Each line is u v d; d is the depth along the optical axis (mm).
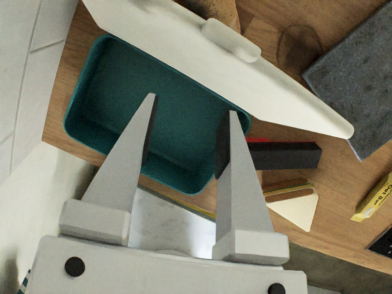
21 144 317
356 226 478
